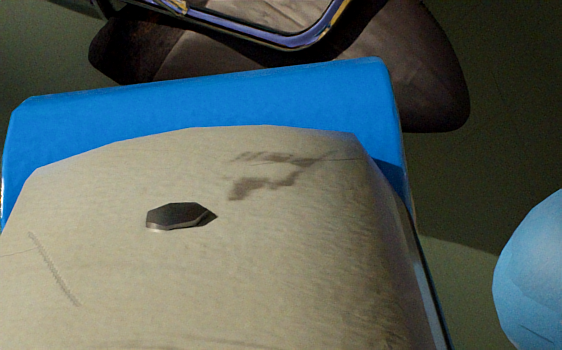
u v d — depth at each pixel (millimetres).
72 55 251
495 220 222
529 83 222
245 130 53
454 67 190
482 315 222
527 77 222
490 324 221
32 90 254
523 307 118
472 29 226
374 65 60
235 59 215
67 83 251
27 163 58
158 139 53
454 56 192
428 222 226
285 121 57
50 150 58
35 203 50
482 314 222
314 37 201
